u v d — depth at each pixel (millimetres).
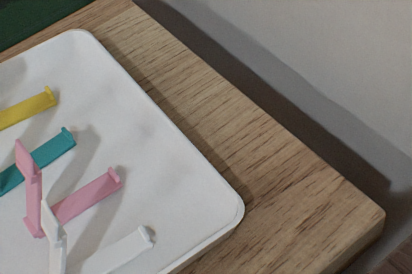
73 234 355
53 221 290
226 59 555
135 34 451
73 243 352
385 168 458
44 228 303
